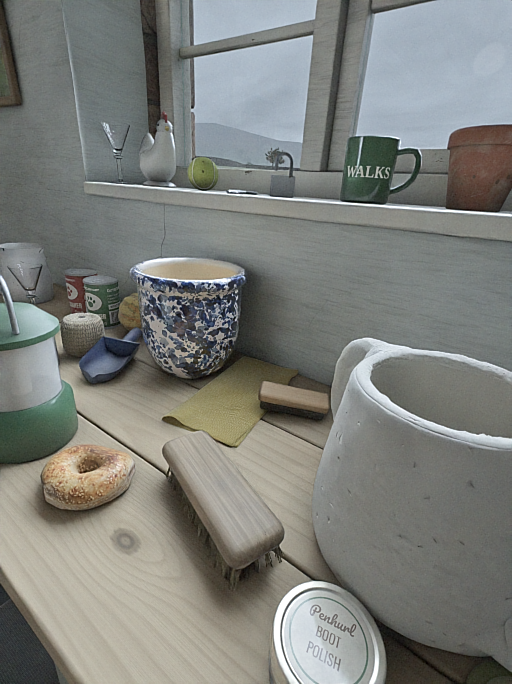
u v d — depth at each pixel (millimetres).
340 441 292
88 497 359
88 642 271
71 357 686
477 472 216
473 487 219
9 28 900
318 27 713
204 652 269
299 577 323
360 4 683
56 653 267
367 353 364
